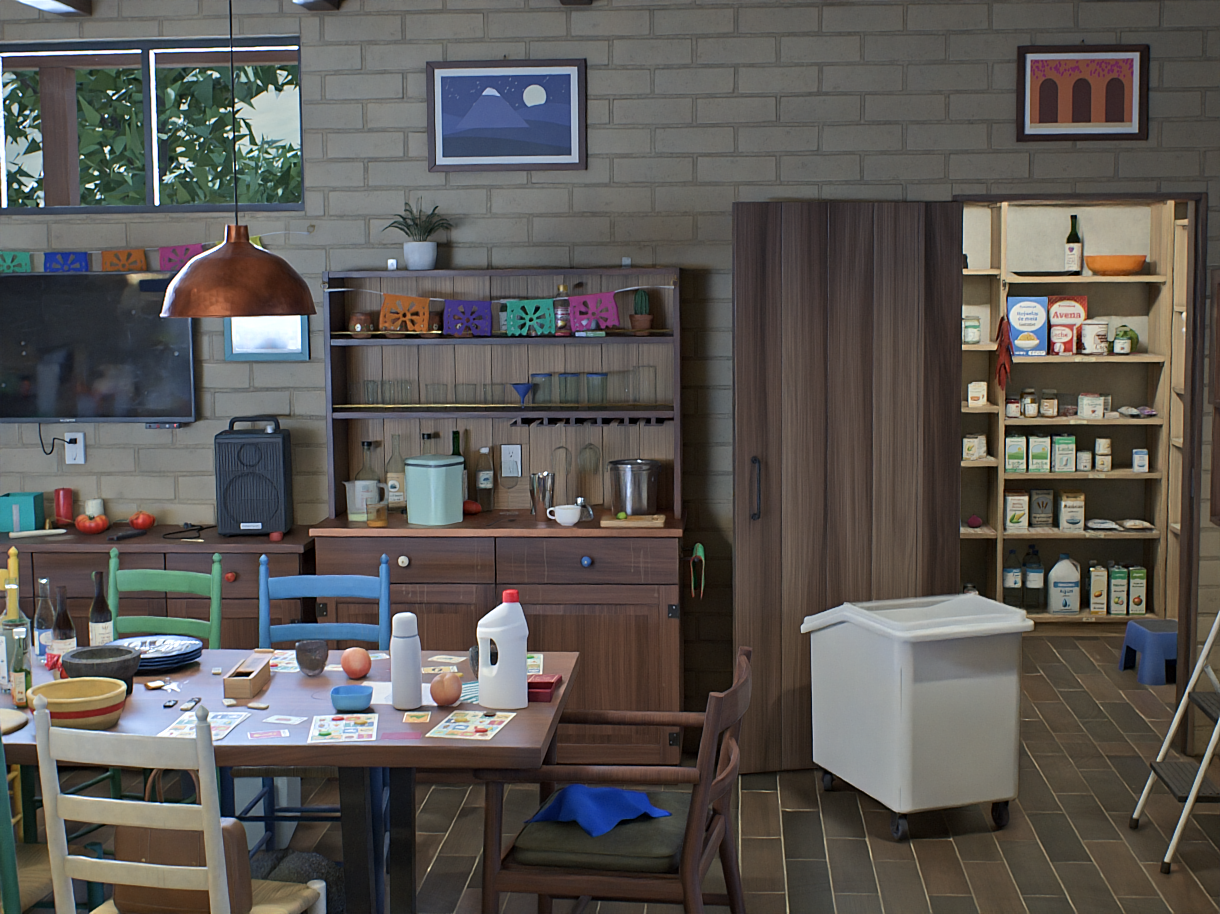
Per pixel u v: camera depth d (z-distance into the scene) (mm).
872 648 5530
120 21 6370
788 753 6239
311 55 6334
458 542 6000
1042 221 8597
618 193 6314
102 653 4379
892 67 6201
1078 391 8674
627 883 4019
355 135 6355
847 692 5715
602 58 6265
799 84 6230
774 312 6059
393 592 6035
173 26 6357
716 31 6229
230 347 6451
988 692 5472
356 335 6256
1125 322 8622
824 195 6265
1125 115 6154
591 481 6415
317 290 6426
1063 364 8665
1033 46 6140
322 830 5643
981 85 6187
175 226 6437
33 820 4992
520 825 5678
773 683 6198
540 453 6417
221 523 6189
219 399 6494
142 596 6118
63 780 6220
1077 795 5933
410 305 6391
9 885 3730
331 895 4558
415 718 4076
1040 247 8612
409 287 6384
